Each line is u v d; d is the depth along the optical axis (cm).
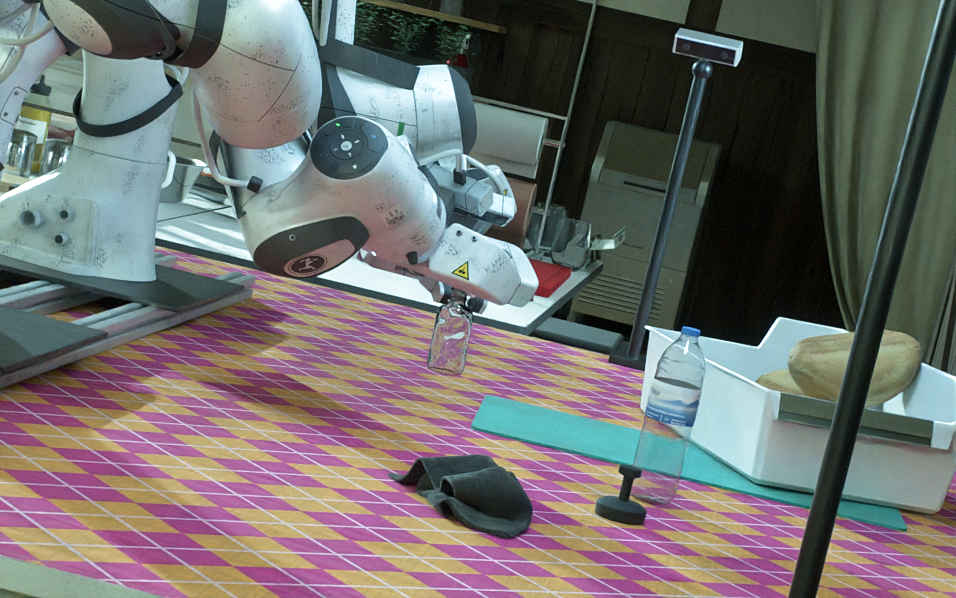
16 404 204.4
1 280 269.0
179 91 267.2
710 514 225.3
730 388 250.5
